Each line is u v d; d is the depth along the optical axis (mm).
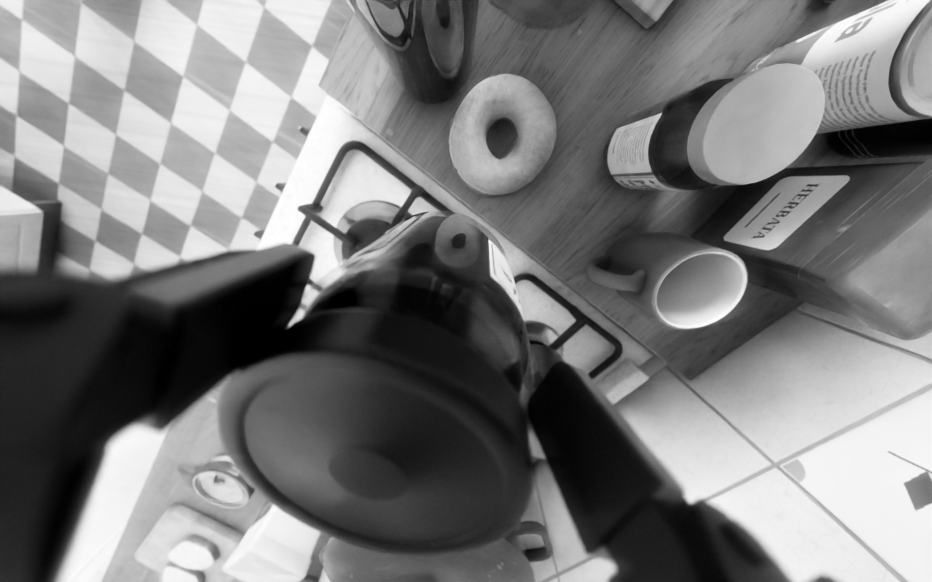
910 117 161
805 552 219
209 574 618
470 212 346
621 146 232
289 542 386
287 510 72
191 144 1143
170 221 1277
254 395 54
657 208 283
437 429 51
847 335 269
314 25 965
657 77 243
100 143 1166
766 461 264
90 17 1000
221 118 1098
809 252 194
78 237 1341
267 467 66
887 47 152
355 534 74
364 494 63
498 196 289
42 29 1025
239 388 52
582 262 310
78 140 1168
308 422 56
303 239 374
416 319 54
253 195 1205
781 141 156
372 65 254
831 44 177
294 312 70
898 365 234
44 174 1234
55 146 1184
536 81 250
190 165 1175
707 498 283
